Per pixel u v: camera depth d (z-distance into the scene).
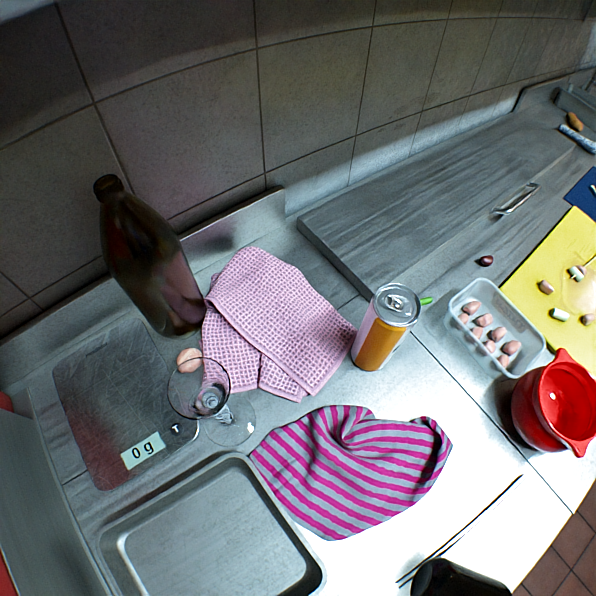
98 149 0.330
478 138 0.759
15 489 0.293
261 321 0.489
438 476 0.384
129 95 0.308
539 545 0.342
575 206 0.671
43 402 0.440
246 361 0.474
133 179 0.387
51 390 0.451
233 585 0.331
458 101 0.703
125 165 0.366
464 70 0.622
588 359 0.470
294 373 0.461
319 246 0.583
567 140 0.803
